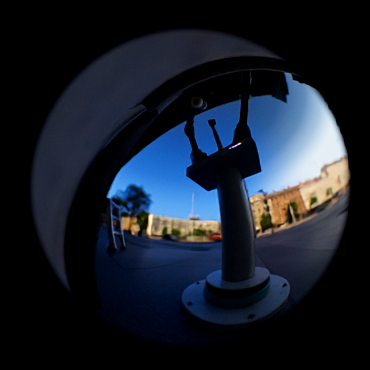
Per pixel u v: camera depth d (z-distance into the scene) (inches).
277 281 6.73
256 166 20.51
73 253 3.03
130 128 14.30
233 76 54.28
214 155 21.17
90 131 2.69
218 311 4.91
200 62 4.09
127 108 5.70
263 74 33.93
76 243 3.96
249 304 4.38
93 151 5.90
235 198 16.85
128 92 2.87
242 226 13.99
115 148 11.30
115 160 11.24
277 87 35.07
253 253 11.60
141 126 16.97
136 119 16.41
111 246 32.87
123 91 2.33
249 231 13.49
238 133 22.08
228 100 87.35
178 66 2.94
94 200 7.66
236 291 6.80
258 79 45.08
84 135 2.30
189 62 2.76
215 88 75.19
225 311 4.59
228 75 54.76
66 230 3.64
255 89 60.93
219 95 83.29
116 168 11.68
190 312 5.26
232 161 20.04
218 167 22.08
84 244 4.83
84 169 5.93
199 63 4.37
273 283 6.88
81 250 4.11
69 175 2.64
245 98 17.32
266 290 5.31
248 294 5.78
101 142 6.82
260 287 5.96
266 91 56.14
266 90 54.73
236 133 22.27
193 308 6.21
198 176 25.44
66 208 3.38
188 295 10.15
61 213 2.30
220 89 75.34
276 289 4.69
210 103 95.38
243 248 12.05
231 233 14.32
